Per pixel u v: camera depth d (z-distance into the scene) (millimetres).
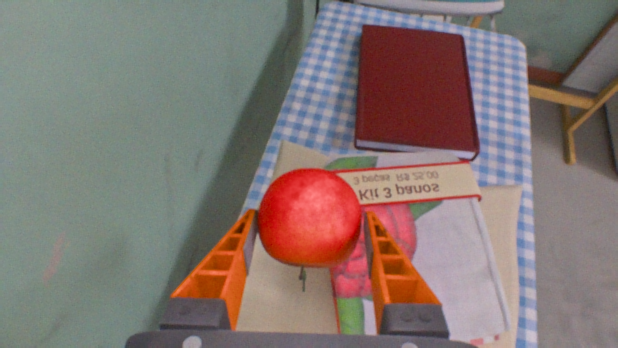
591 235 1339
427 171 391
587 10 1383
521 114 495
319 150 457
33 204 216
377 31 530
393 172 389
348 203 189
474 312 328
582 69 1604
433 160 404
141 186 330
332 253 182
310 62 530
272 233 183
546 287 1242
